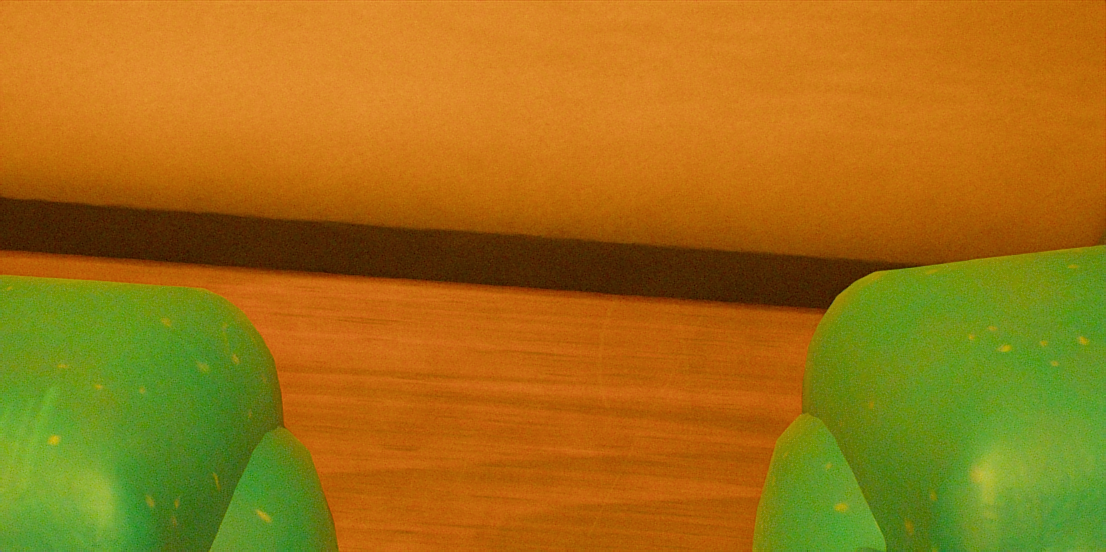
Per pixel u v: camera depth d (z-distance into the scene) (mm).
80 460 84
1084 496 84
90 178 515
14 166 512
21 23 457
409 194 512
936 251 522
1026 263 92
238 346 92
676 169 495
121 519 84
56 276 505
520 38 451
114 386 87
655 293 551
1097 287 90
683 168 494
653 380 502
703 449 496
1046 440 84
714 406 500
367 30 452
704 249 528
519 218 520
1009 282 90
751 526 490
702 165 492
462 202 514
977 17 435
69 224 536
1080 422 85
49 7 451
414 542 486
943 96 461
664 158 491
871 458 89
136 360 88
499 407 498
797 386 502
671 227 519
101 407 86
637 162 493
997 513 84
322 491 96
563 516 490
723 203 507
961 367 87
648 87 465
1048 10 431
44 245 547
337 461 492
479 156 495
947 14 434
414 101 475
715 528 490
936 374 87
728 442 497
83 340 88
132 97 481
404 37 453
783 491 92
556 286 550
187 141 497
